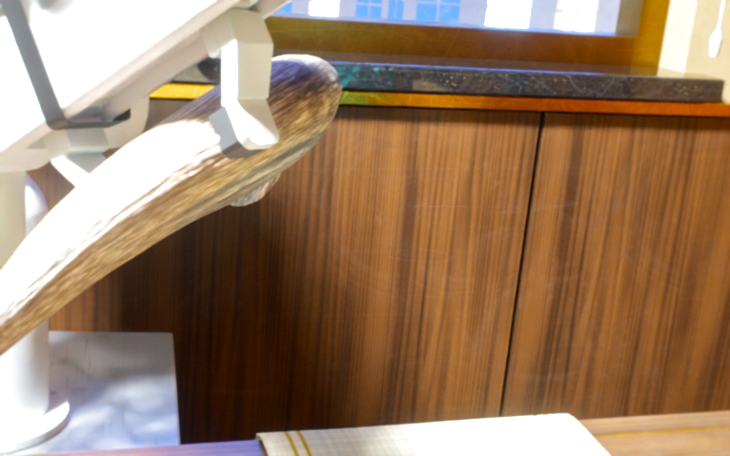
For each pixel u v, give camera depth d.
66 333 1.026
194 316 1.226
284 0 0.391
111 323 1.199
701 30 1.321
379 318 1.297
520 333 1.362
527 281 1.342
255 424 1.291
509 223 1.309
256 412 1.287
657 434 0.805
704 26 1.321
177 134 0.399
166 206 0.392
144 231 0.392
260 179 0.428
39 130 0.434
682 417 0.839
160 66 0.430
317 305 1.267
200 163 0.395
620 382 1.432
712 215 1.393
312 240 1.240
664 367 1.446
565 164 1.307
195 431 1.271
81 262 0.385
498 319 1.347
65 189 1.139
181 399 1.253
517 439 0.770
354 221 1.248
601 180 1.329
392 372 1.325
